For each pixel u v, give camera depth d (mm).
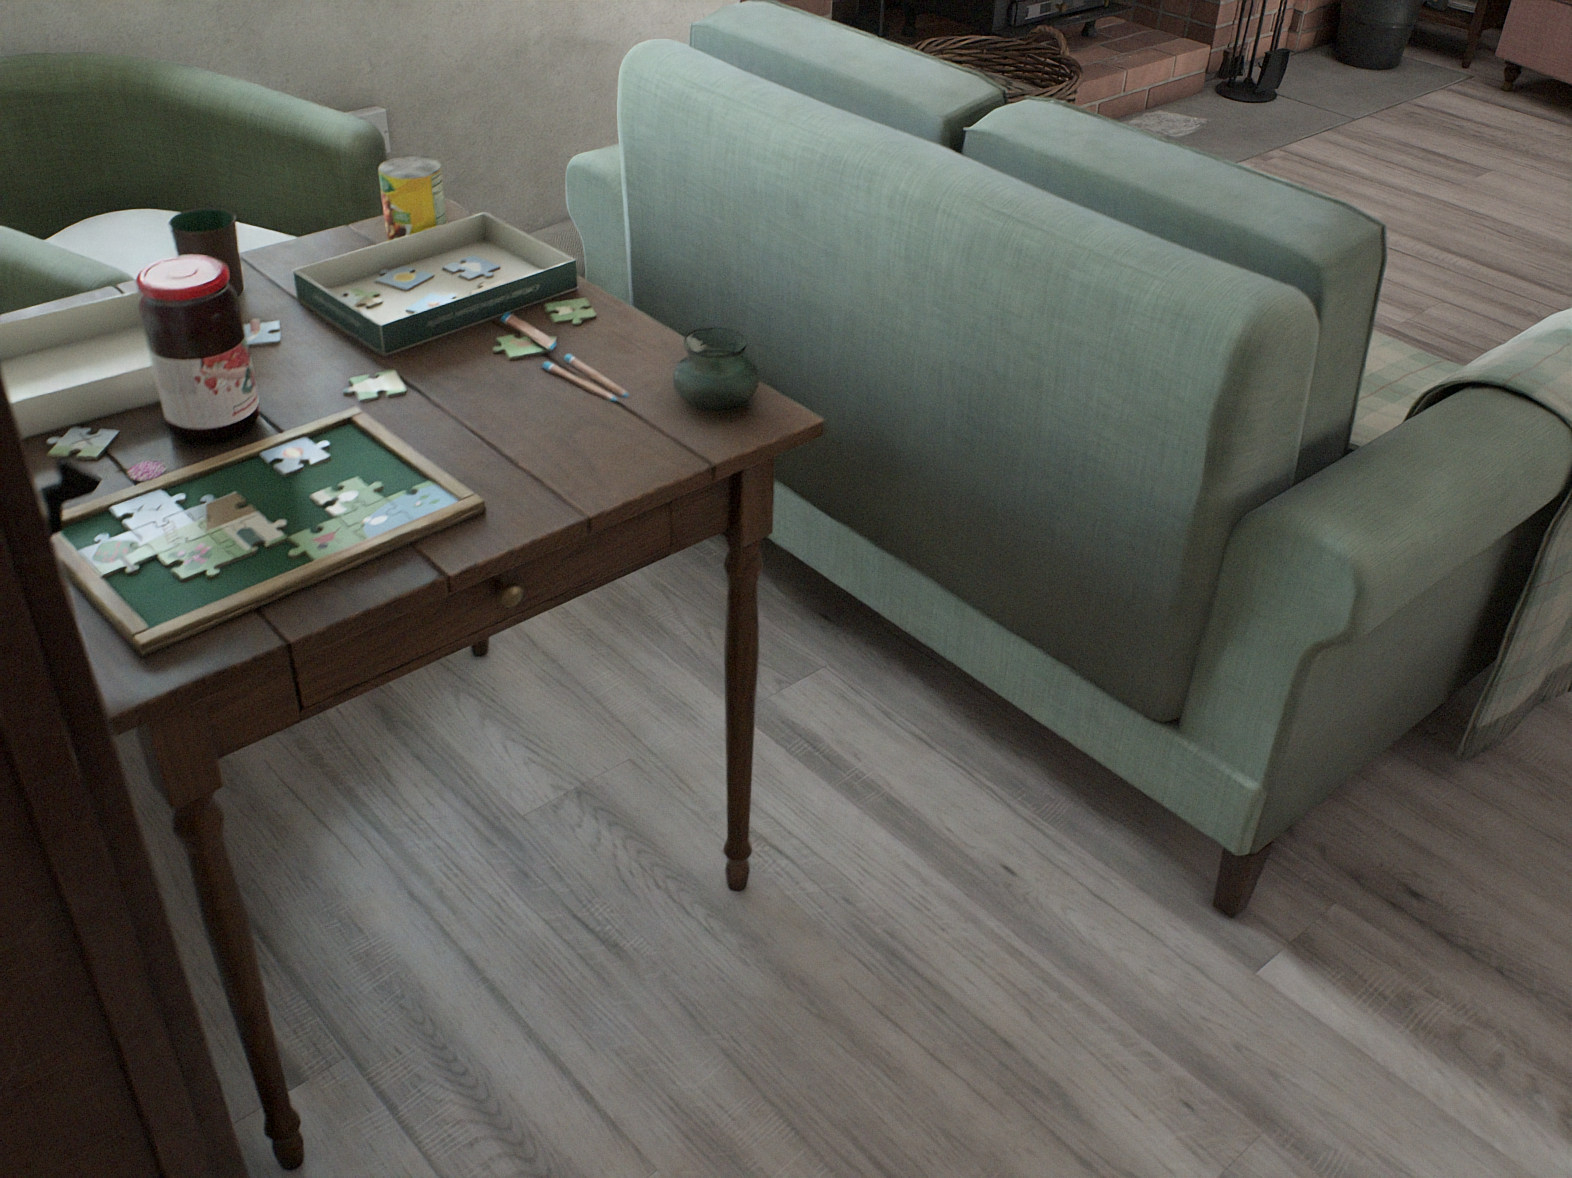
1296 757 1858
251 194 2510
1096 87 4482
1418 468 1769
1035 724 2332
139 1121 1133
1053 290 1779
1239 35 4824
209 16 2739
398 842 2085
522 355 1698
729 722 1856
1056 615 2006
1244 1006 1907
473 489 1476
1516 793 2242
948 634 2201
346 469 1486
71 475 870
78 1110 1087
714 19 2305
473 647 2408
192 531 1384
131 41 2669
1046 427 1875
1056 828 2151
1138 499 1806
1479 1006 1919
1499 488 1784
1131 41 4785
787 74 2197
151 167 2537
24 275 1942
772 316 2218
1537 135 4648
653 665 2417
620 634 2479
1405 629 1911
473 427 1572
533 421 1586
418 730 2273
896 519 2189
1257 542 1723
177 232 1729
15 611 860
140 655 1253
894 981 1920
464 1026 1842
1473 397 1927
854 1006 1886
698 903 2014
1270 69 4764
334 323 1752
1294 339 1622
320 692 1385
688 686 2377
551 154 3374
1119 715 1989
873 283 2014
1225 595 1788
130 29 2659
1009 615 2081
